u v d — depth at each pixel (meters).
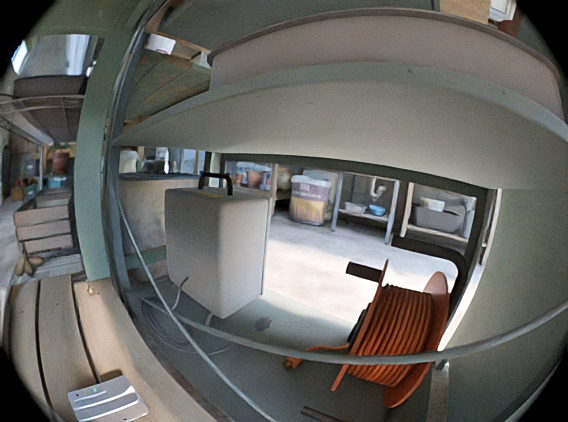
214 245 0.396
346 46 0.106
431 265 1.131
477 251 0.302
